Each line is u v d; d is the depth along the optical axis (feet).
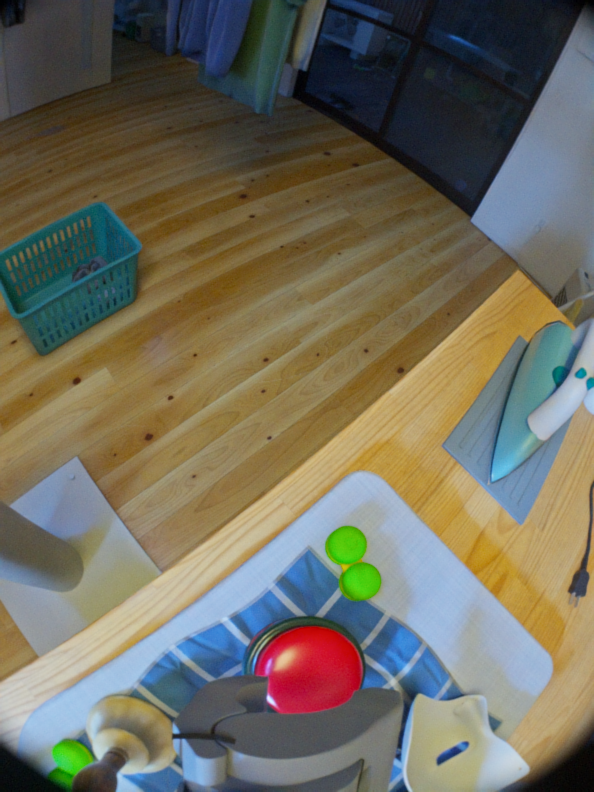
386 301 5.899
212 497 4.043
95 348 4.592
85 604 3.157
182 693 0.886
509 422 1.575
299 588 1.121
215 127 7.672
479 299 6.428
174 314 5.057
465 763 0.790
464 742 0.887
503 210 6.998
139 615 1.071
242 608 1.060
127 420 4.251
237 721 0.386
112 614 1.050
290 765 0.295
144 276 5.271
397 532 1.269
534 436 1.408
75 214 4.451
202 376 4.708
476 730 0.858
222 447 4.335
